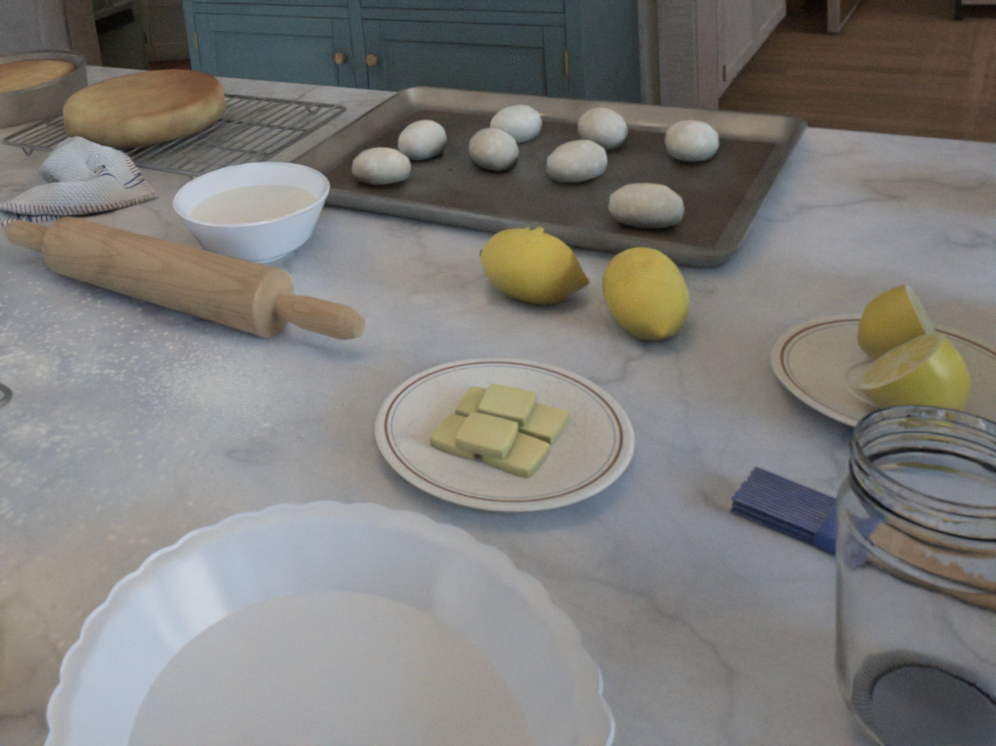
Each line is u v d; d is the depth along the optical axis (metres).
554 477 0.624
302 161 1.159
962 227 0.862
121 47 4.872
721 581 0.546
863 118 3.410
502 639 0.510
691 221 0.934
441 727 0.480
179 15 5.315
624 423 0.658
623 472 0.636
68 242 0.971
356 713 0.493
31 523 0.666
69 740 0.466
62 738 0.467
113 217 1.133
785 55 4.124
